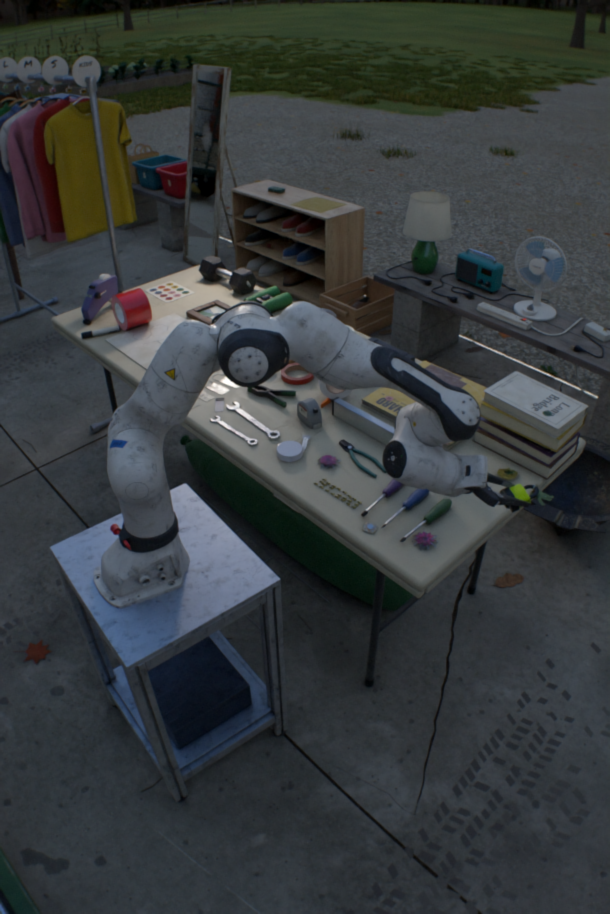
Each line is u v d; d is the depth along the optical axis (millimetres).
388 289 3980
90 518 2633
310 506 1612
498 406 1706
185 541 1558
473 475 1270
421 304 3369
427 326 3495
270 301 2440
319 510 1597
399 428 1287
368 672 1959
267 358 1112
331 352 1167
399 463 1237
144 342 2289
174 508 1652
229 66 16399
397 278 3477
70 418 3212
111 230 2695
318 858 1570
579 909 1409
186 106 10975
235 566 1493
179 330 1161
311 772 1774
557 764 1757
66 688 1991
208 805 1692
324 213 3802
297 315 1150
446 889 1488
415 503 1591
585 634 2130
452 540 1506
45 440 3067
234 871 1541
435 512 1550
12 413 3258
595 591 2280
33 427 3155
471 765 1774
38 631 2171
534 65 19226
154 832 1624
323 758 1809
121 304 2290
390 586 2148
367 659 2086
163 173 4716
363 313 3738
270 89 12303
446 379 2023
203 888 1502
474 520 1557
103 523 1608
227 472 2609
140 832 1622
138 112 10632
